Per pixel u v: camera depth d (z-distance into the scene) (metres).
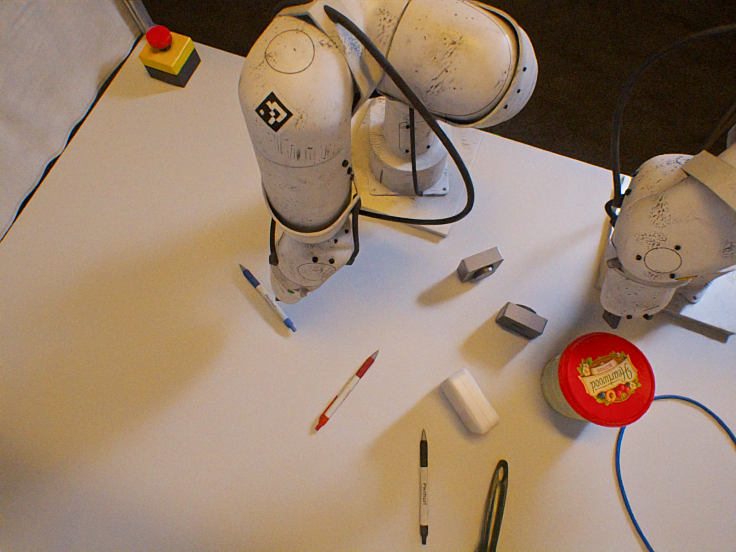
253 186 0.767
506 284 0.709
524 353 0.674
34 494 0.619
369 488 0.618
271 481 0.622
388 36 0.316
